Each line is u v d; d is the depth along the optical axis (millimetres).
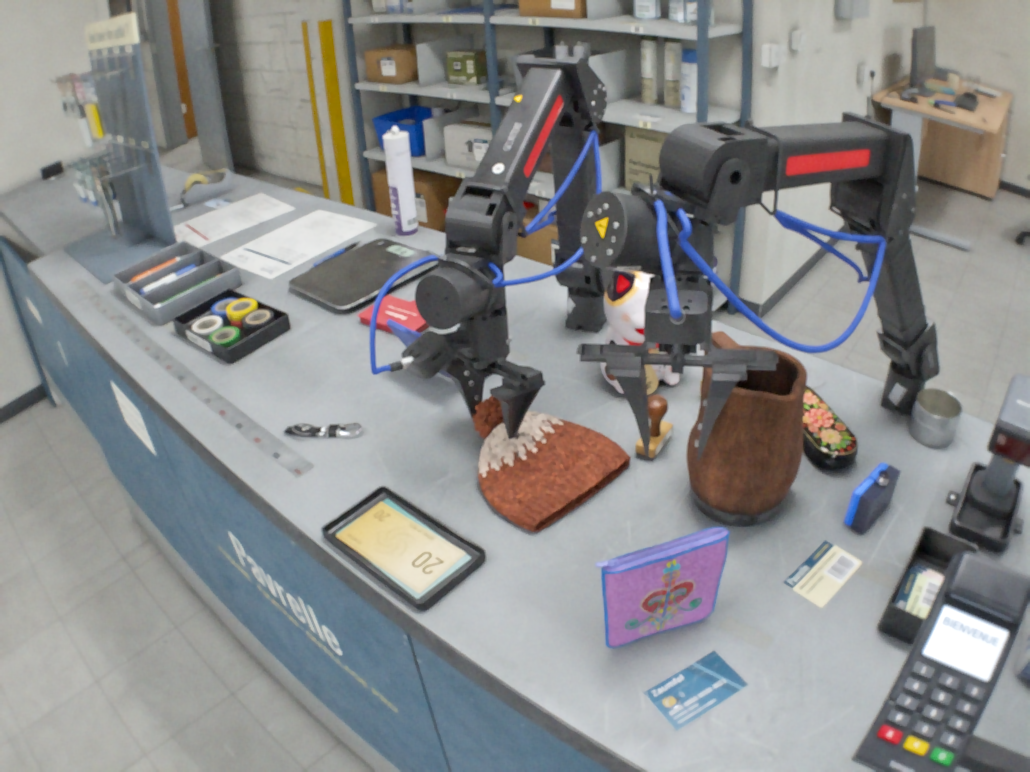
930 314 2941
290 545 933
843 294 3122
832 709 571
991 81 4100
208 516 1223
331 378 1082
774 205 602
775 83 2446
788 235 2955
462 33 3318
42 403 2704
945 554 686
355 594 843
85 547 1996
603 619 694
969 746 454
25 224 1927
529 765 756
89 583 1867
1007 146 4234
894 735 408
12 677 1527
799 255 3152
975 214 3967
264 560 1077
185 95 6262
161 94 5926
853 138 628
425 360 810
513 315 1211
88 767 1332
